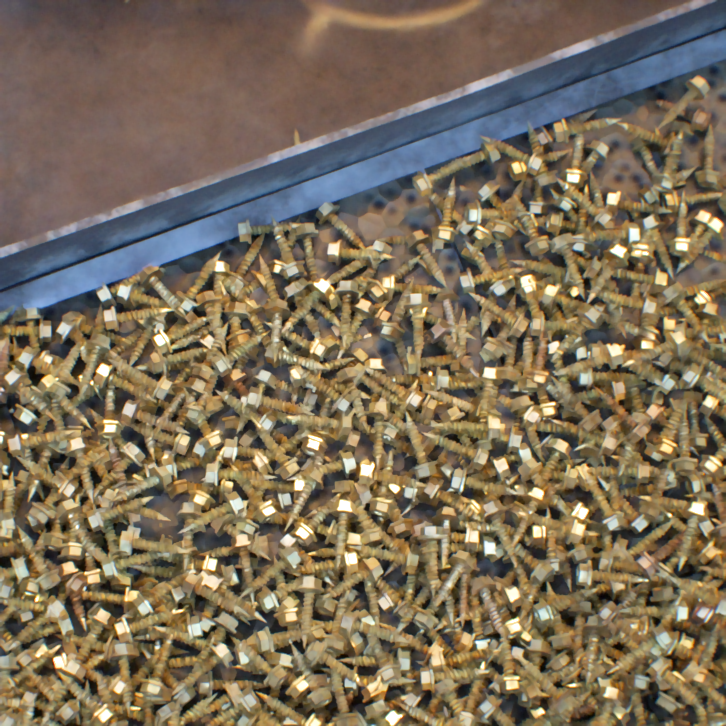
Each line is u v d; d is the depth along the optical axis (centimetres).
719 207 94.2
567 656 89.0
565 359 92.7
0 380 90.7
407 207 94.0
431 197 93.9
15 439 89.5
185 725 87.7
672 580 87.3
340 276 92.3
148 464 90.6
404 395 90.6
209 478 89.0
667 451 90.5
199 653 88.5
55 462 91.0
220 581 87.8
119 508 88.6
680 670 88.4
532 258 93.7
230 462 90.3
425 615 87.7
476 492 90.6
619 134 94.9
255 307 92.1
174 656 88.5
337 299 92.2
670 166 92.3
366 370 91.2
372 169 94.5
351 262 93.3
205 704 86.4
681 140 92.5
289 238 93.4
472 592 88.0
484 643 88.0
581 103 95.3
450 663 87.6
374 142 92.7
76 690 85.7
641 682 87.3
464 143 94.9
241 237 92.9
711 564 90.5
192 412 90.1
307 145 90.0
